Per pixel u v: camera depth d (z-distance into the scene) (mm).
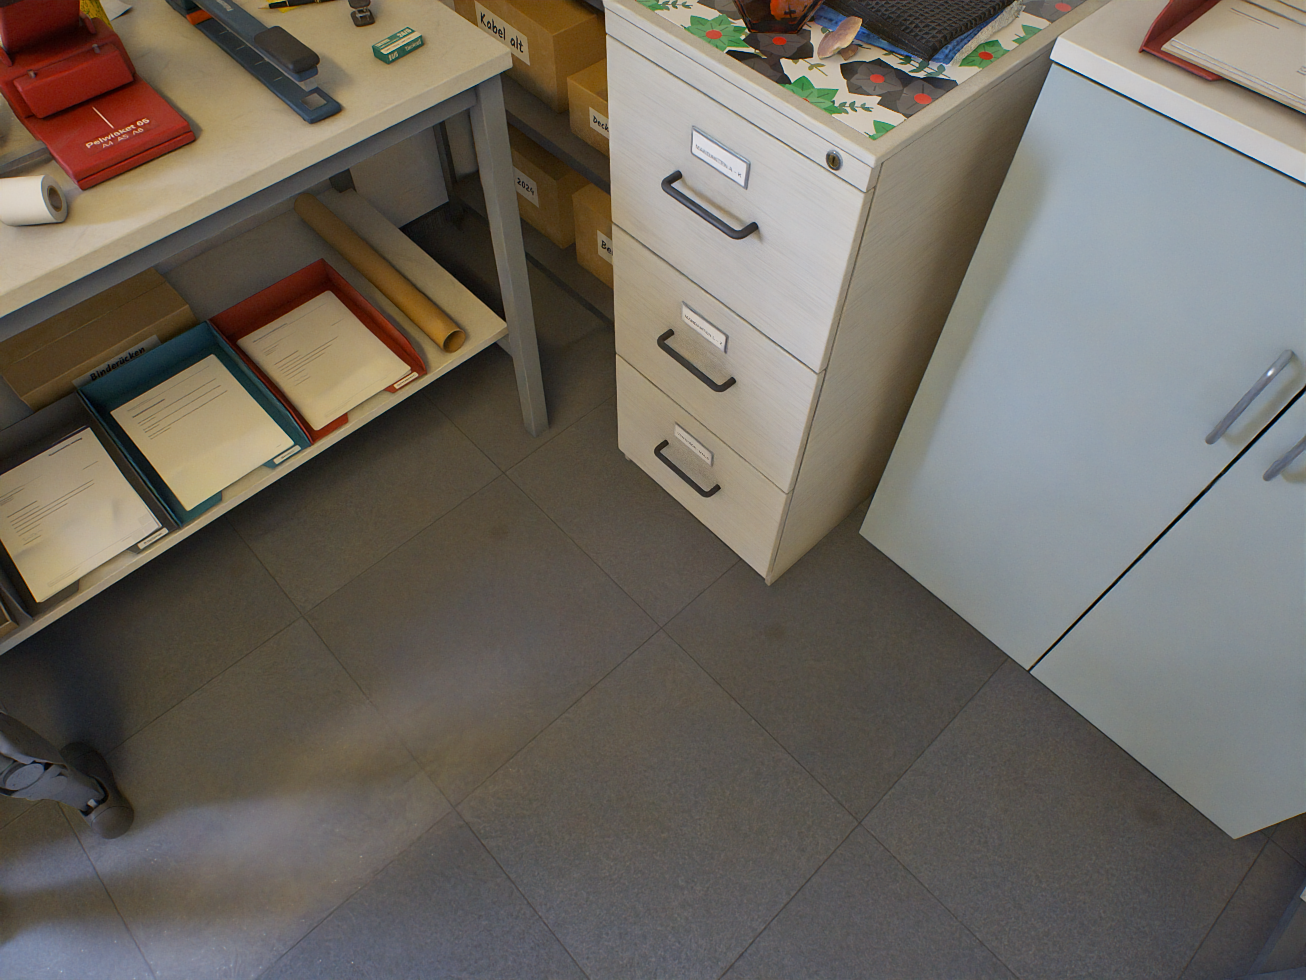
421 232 2337
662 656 1707
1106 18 936
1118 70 892
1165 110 881
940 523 1548
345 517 1872
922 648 1721
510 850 1511
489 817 1540
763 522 1603
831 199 1016
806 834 1530
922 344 1477
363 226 1956
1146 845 1525
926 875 1495
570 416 2025
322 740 1612
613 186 1335
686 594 1780
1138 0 957
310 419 1649
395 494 1905
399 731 1622
